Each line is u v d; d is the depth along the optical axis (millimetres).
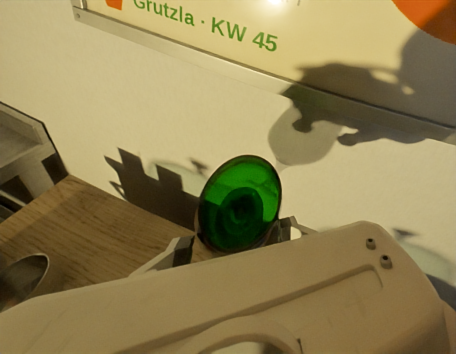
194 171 311
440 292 333
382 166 236
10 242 217
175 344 54
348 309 64
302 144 244
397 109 193
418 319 59
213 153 283
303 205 292
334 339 54
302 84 198
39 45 275
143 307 63
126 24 210
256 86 205
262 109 234
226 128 257
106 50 249
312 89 196
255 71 199
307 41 184
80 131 341
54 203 264
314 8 172
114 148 337
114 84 271
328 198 276
